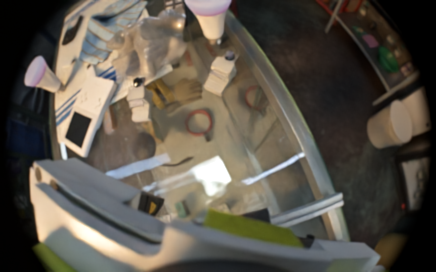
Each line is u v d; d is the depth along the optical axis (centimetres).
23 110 95.2
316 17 143.1
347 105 124.9
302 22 142.1
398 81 97.0
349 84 128.0
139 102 28.6
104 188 6.5
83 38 36.2
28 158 96.4
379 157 115.1
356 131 120.8
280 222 25.3
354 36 106.7
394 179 109.8
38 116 116.7
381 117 100.6
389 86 96.8
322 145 121.2
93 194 5.5
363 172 114.6
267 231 5.2
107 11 33.9
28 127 101.8
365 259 5.9
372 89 125.8
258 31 141.7
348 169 116.4
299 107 127.3
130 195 7.0
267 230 5.2
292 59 134.7
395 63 93.3
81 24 39.5
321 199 26.3
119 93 32.6
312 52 135.2
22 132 96.7
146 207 9.5
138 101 28.5
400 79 97.1
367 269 5.9
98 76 34.0
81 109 30.5
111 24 35.9
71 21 38.6
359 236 105.2
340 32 138.5
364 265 5.9
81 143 29.1
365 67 130.1
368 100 124.3
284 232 5.3
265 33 141.0
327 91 128.1
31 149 100.7
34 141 112.3
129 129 31.2
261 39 139.9
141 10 36.5
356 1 110.0
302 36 138.8
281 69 133.6
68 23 41.3
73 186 5.2
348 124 122.3
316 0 138.2
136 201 7.6
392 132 89.2
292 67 133.4
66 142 29.5
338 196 24.9
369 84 126.8
